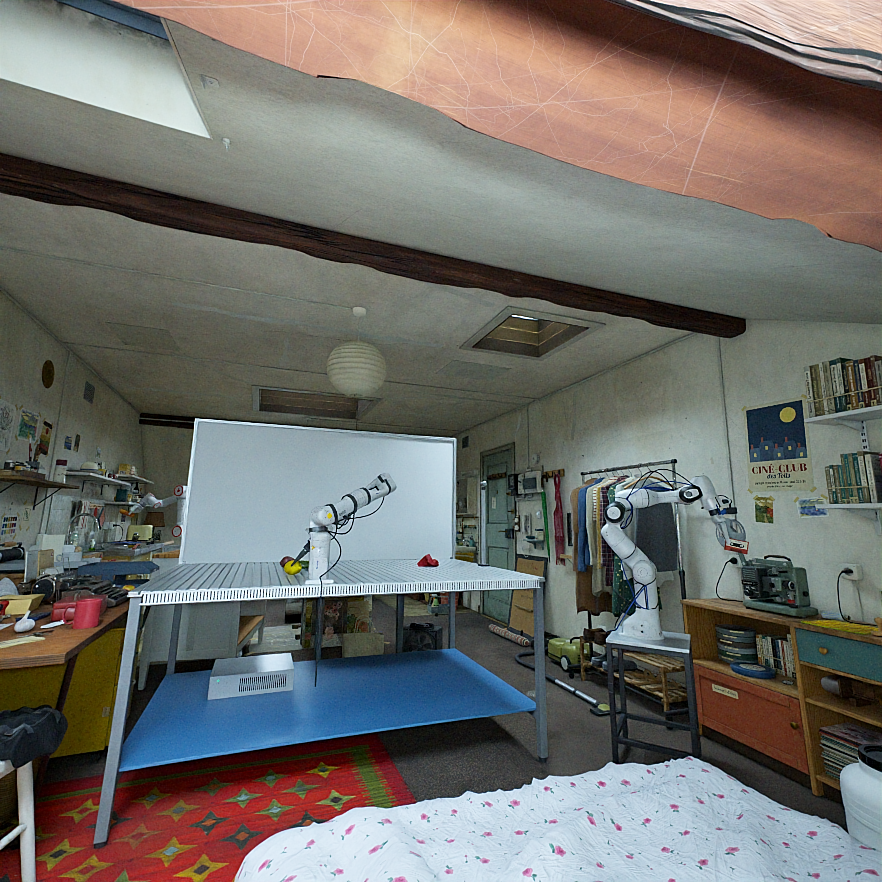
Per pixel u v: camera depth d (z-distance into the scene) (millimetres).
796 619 2390
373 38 261
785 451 2792
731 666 2641
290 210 1873
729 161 340
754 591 2619
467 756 2458
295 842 1145
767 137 320
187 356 4102
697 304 2716
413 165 1064
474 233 1702
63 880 1645
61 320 3416
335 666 3130
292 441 3489
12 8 984
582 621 4348
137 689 3401
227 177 1503
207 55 730
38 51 1010
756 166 346
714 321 2983
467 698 2595
